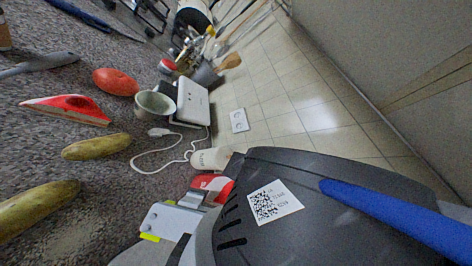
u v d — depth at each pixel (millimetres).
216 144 495
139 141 286
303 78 326
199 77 520
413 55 131
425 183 169
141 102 286
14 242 138
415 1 111
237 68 538
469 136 118
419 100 146
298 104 316
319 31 285
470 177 132
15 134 164
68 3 261
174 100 351
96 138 208
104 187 212
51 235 157
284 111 337
